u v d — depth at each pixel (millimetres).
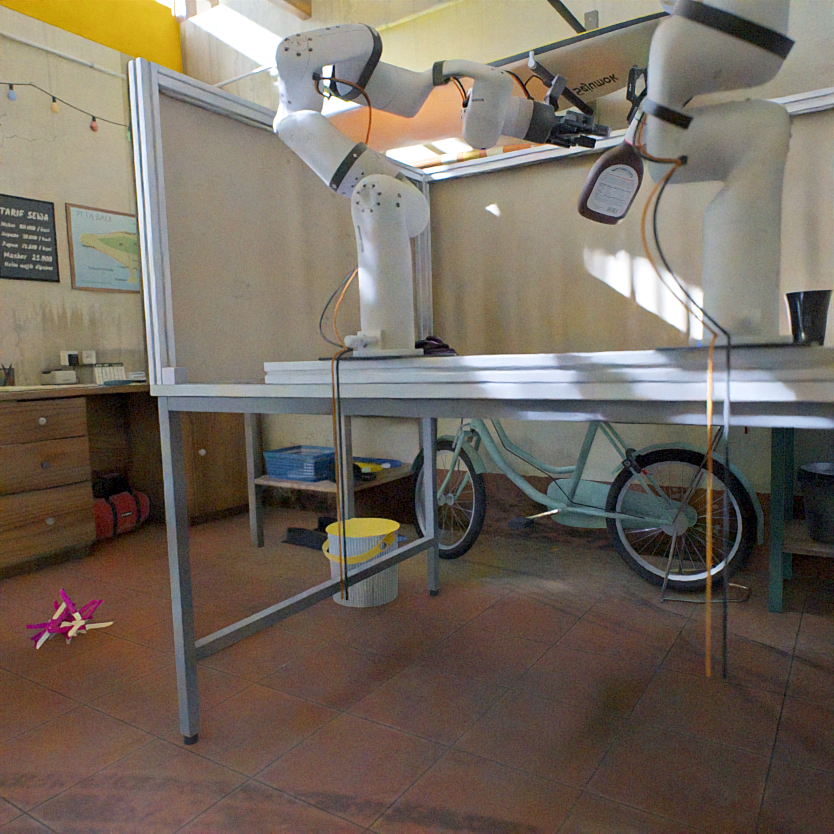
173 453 1467
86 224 3558
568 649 1957
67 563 2965
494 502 3183
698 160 876
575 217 2070
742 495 2211
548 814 1262
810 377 812
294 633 2132
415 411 1115
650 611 2220
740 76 833
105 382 3088
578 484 2600
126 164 3758
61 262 3466
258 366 1740
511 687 1745
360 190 1158
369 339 1159
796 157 1750
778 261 876
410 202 1193
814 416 812
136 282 3812
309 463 2941
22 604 2469
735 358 854
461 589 2484
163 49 3938
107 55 3649
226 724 1610
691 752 1441
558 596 2382
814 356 808
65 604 2226
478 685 1761
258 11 3682
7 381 3129
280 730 1577
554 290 2129
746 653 1896
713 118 862
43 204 3371
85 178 3562
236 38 3787
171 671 1896
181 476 1486
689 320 1930
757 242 859
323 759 1457
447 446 2848
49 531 2861
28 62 3306
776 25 801
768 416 838
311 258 1903
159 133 1421
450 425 3273
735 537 2626
